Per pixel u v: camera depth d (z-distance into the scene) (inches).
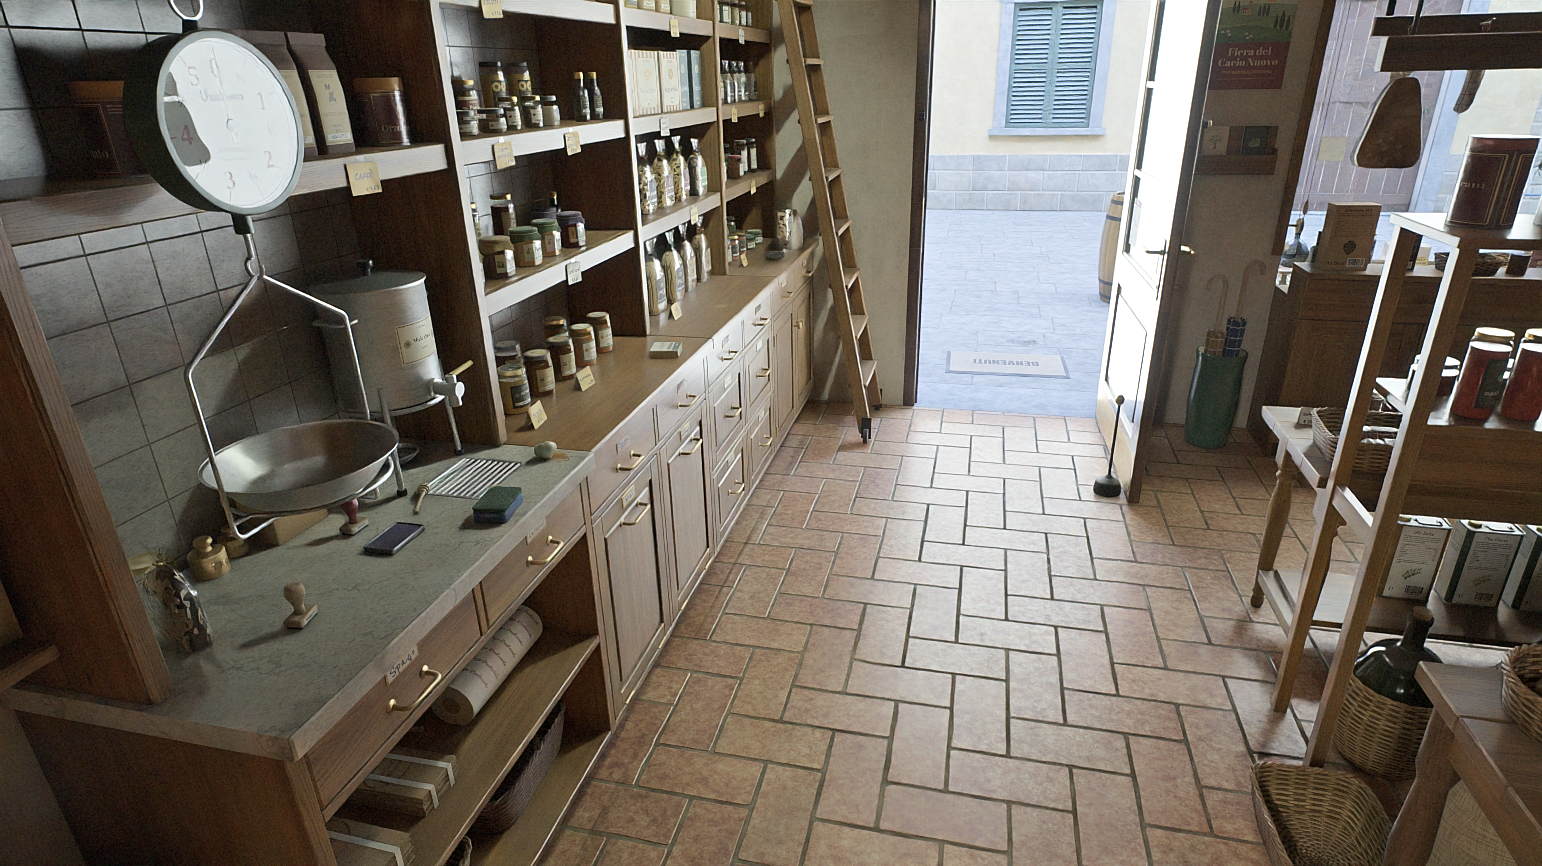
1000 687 97.82
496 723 70.95
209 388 58.64
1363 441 88.96
